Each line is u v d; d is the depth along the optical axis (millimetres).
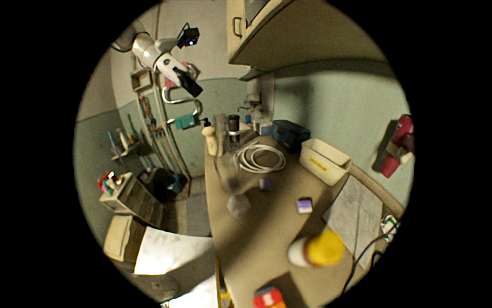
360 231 79
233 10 143
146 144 863
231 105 1094
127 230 222
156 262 115
